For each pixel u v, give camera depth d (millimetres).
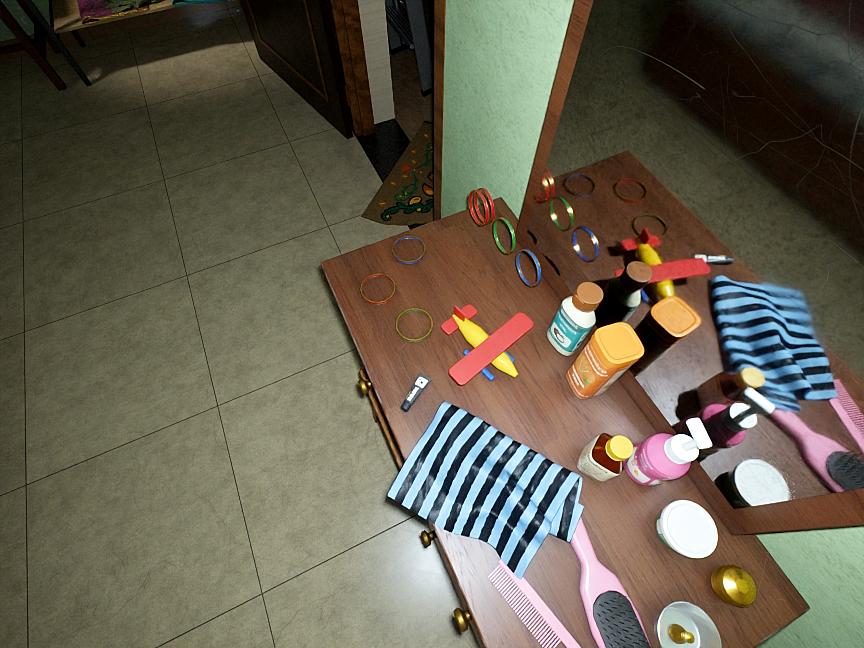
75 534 1280
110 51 2510
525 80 716
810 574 561
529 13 646
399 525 1285
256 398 1480
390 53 2479
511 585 577
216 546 1262
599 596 555
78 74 2290
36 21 2356
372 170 2016
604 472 593
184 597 1201
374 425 1432
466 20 812
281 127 2170
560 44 611
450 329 730
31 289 1706
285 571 1230
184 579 1222
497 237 794
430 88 2257
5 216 1894
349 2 1629
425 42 2053
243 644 1149
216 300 1674
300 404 1469
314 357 1553
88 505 1318
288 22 1890
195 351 1569
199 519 1297
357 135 2126
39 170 2033
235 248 1798
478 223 815
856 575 500
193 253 1787
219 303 1667
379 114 2142
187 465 1374
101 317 1641
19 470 1370
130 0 2216
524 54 693
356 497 1324
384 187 1953
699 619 547
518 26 680
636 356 577
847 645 550
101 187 1975
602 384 647
